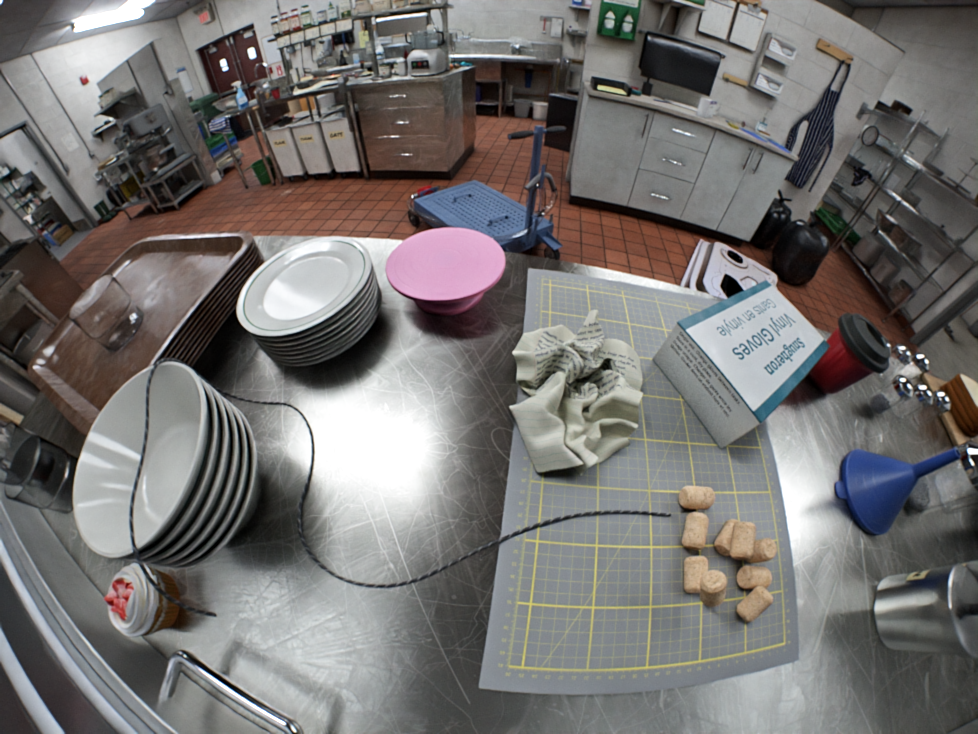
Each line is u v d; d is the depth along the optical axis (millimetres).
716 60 1337
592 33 1523
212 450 161
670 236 2120
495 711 157
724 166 1639
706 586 165
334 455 273
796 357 255
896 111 1190
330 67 3784
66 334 307
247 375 322
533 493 253
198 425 205
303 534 230
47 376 244
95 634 109
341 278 326
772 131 1604
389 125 2134
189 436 202
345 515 242
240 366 329
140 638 144
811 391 309
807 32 930
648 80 1626
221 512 164
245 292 307
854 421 278
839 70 987
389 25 1712
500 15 3104
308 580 208
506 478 264
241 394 307
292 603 196
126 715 75
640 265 1877
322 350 302
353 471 265
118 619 126
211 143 2830
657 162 1795
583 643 183
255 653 166
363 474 264
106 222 3159
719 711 136
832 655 136
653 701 152
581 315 369
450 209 1890
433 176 2544
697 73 1461
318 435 283
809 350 262
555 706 158
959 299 1082
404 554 227
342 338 310
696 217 2020
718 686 149
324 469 265
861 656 125
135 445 177
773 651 153
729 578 199
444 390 314
